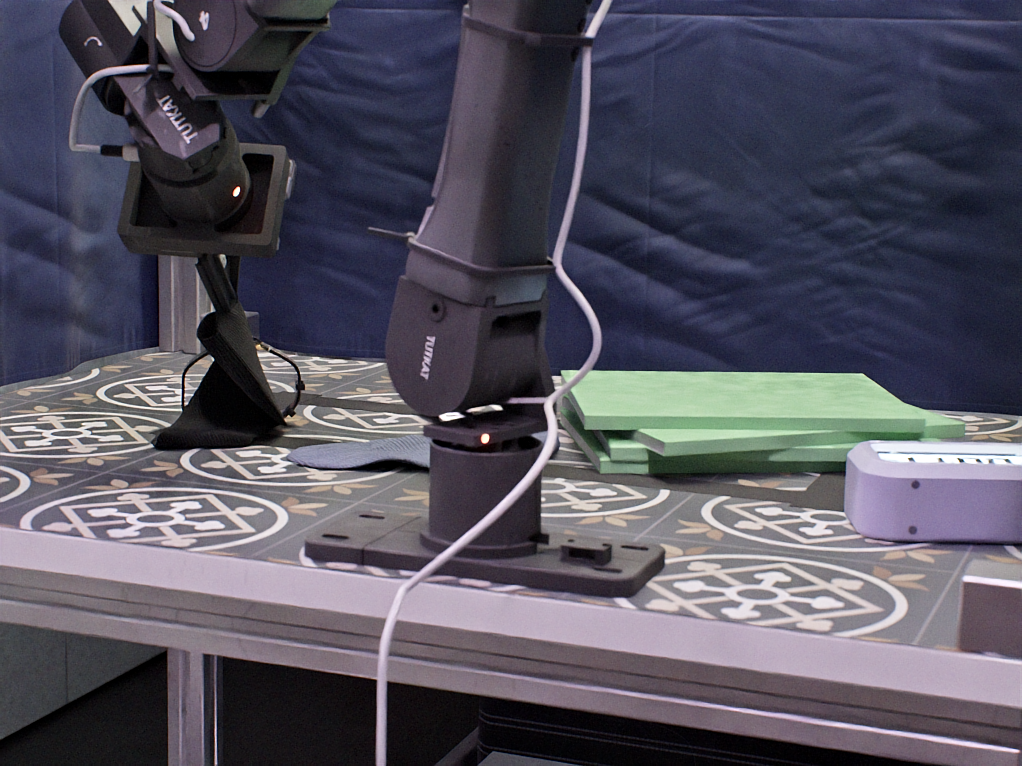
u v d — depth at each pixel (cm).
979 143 147.8
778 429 129.1
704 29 154.6
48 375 157.2
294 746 296.3
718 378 142.7
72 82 156.8
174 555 106.9
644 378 141.9
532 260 102.2
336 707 313.7
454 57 162.6
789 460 128.3
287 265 171.1
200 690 173.7
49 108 154.3
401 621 102.6
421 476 125.4
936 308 150.5
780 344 155.6
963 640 92.1
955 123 147.8
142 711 309.9
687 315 158.7
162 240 123.7
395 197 166.8
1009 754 93.0
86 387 153.1
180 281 169.6
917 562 107.6
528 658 101.4
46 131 154.3
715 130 155.5
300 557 105.7
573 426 137.8
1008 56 146.3
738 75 154.1
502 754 157.2
